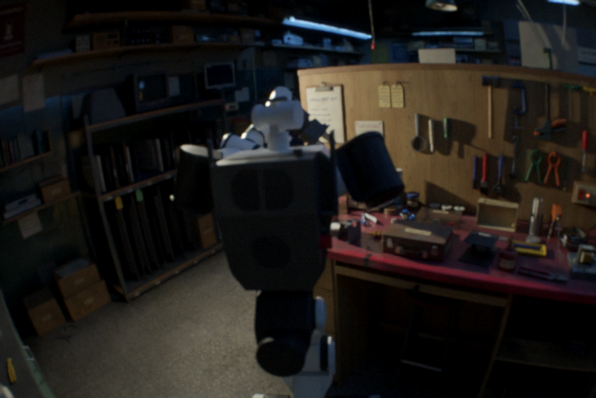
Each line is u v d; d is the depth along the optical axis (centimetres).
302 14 443.8
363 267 137.8
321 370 113.4
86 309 232.4
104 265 285.8
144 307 247.0
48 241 235.7
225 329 222.3
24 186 212.0
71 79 235.2
